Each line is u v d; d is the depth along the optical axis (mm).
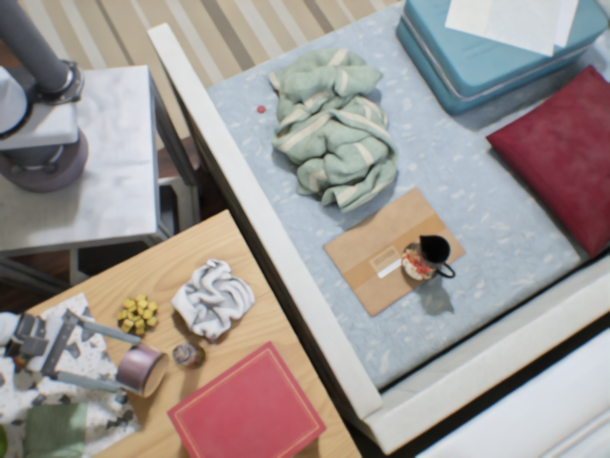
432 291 1204
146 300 937
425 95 1374
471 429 727
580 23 1283
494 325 1201
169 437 868
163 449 862
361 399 902
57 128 826
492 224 1265
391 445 787
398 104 1361
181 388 894
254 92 1352
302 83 1176
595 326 997
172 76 1093
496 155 1327
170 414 759
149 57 1974
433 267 1129
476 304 1199
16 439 855
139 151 1019
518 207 1283
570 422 737
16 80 842
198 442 749
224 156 1039
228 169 1030
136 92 1061
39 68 771
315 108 1216
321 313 947
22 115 820
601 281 887
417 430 796
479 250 1242
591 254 1191
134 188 993
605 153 1207
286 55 1395
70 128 833
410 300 1195
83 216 971
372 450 1052
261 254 1411
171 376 900
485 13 1277
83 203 979
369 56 1405
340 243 1227
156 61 1970
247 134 1312
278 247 983
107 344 912
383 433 792
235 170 1030
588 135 1225
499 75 1224
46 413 863
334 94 1232
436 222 1256
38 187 953
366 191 1193
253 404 769
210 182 1828
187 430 753
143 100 1056
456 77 1233
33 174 945
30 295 1672
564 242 1259
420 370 1179
